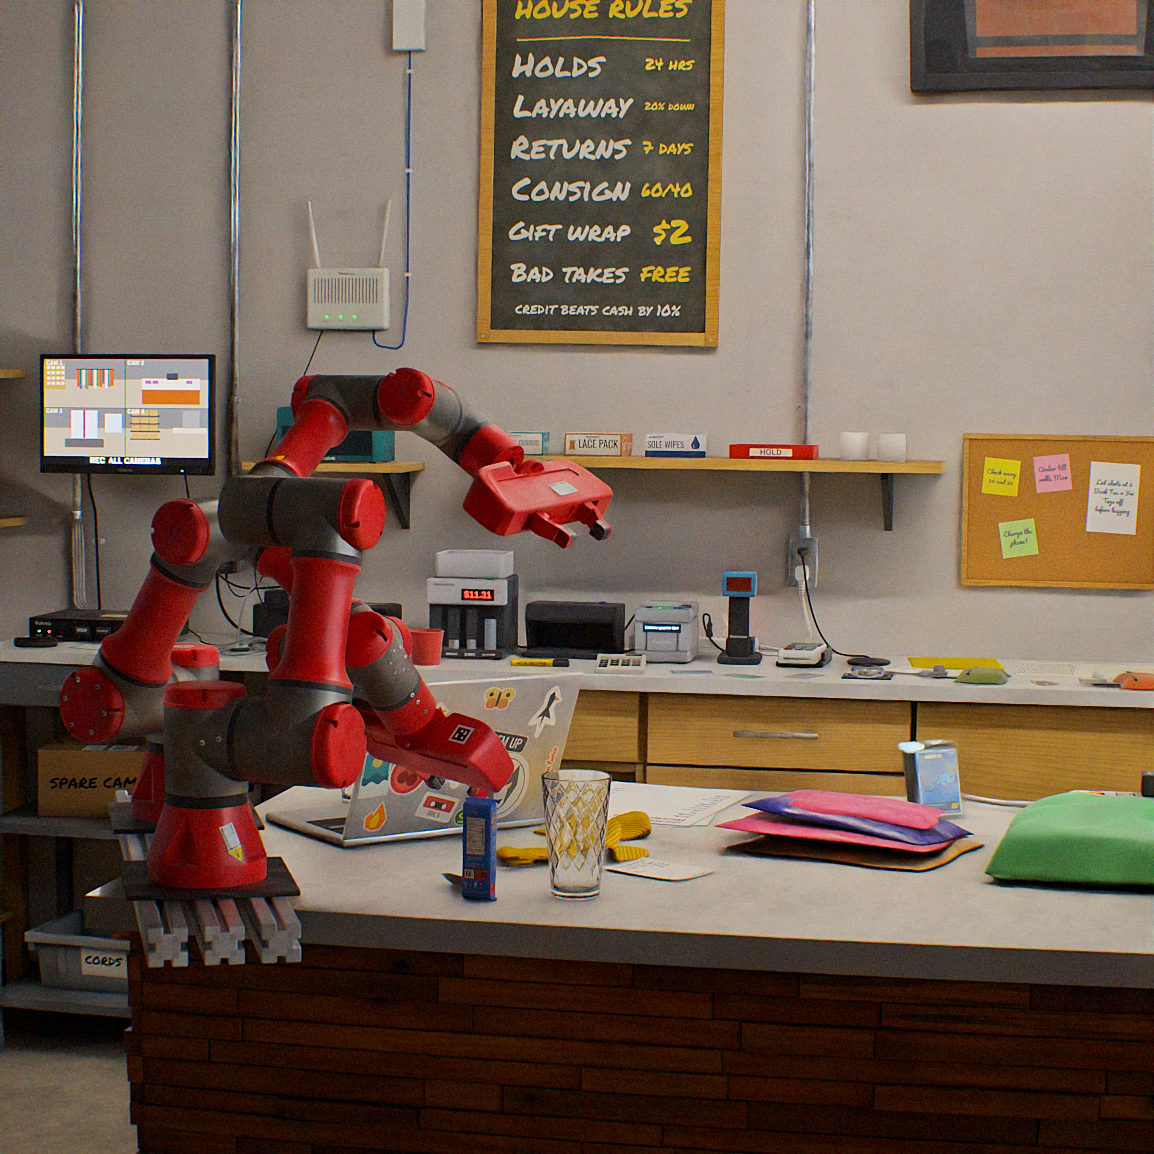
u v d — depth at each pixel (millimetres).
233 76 5231
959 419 4984
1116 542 4925
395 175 5192
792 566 5027
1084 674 4726
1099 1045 2397
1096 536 4932
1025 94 4909
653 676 4650
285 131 5236
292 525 2454
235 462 5289
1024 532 4962
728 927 2483
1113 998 2391
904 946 2417
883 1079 2452
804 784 4621
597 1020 2509
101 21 5305
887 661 4867
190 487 5337
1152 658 4937
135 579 5379
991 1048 2420
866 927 2485
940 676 4626
